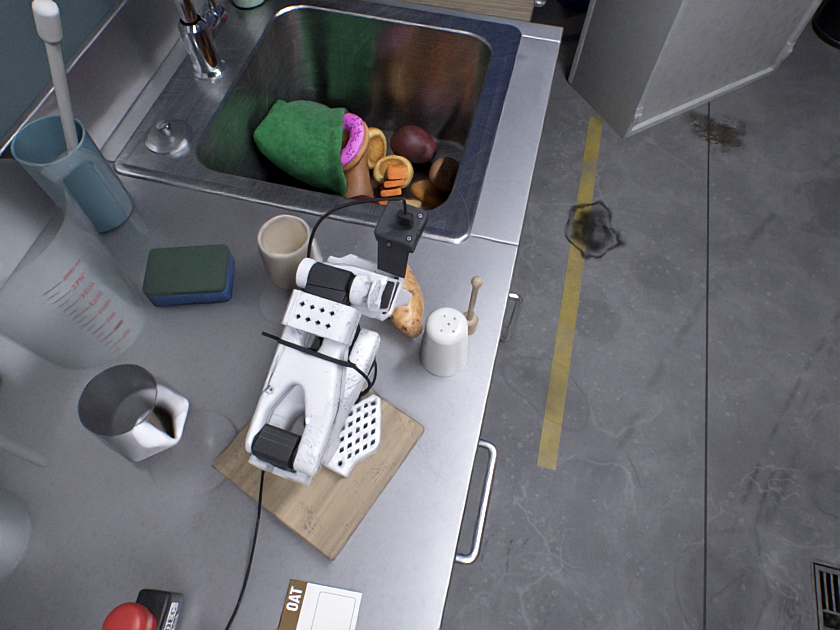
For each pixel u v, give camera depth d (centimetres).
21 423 59.7
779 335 164.3
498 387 155.8
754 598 131.3
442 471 57.7
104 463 57.7
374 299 43.2
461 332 56.6
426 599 52.1
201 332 65.0
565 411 152.7
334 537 52.8
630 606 130.3
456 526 55.1
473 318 63.2
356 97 107.4
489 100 83.5
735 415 152.6
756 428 150.9
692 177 193.2
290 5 94.1
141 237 71.4
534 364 159.2
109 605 51.6
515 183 76.2
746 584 132.7
